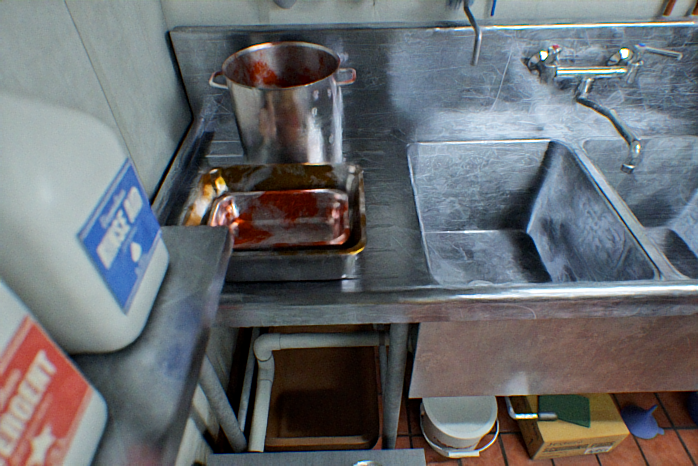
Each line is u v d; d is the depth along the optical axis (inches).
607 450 55.64
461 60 42.33
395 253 33.30
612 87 44.56
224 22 41.41
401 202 37.78
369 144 44.71
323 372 63.54
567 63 42.76
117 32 32.47
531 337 32.25
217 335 54.69
